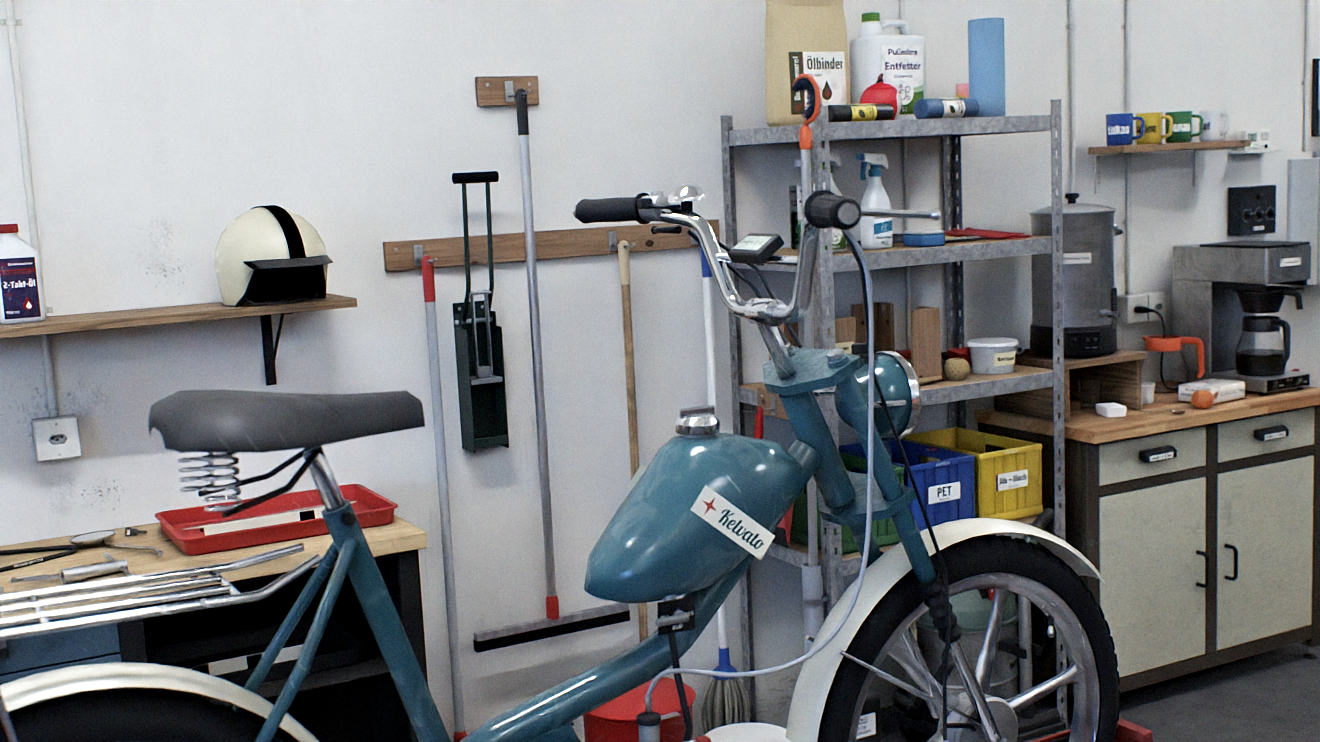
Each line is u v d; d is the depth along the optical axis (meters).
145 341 3.285
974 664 3.944
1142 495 4.199
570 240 3.739
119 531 3.260
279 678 3.130
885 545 3.833
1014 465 4.014
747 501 1.760
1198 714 4.239
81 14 3.155
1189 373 4.693
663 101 3.846
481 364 3.672
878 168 3.781
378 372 3.550
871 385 1.712
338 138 3.447
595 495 3.867
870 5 4.128
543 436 3.663
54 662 2.810
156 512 3.334
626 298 3.752
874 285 4.233
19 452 3.183
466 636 3.731
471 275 3.639
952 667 3.869
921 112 3.785
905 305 4.294
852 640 1.936
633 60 3.793
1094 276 4.191
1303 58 4.998
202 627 3.402
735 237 3.977
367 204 3.496
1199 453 4.293
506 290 3.688
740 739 3.682
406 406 1.601
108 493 3.280
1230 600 4.422
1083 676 2.152
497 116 3.630
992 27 3.907
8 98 3.103
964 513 3.946
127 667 1.504
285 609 3.491
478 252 3.623
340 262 3.478
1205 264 4.591
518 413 3.738
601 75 3.754
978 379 3.926
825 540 3.703
